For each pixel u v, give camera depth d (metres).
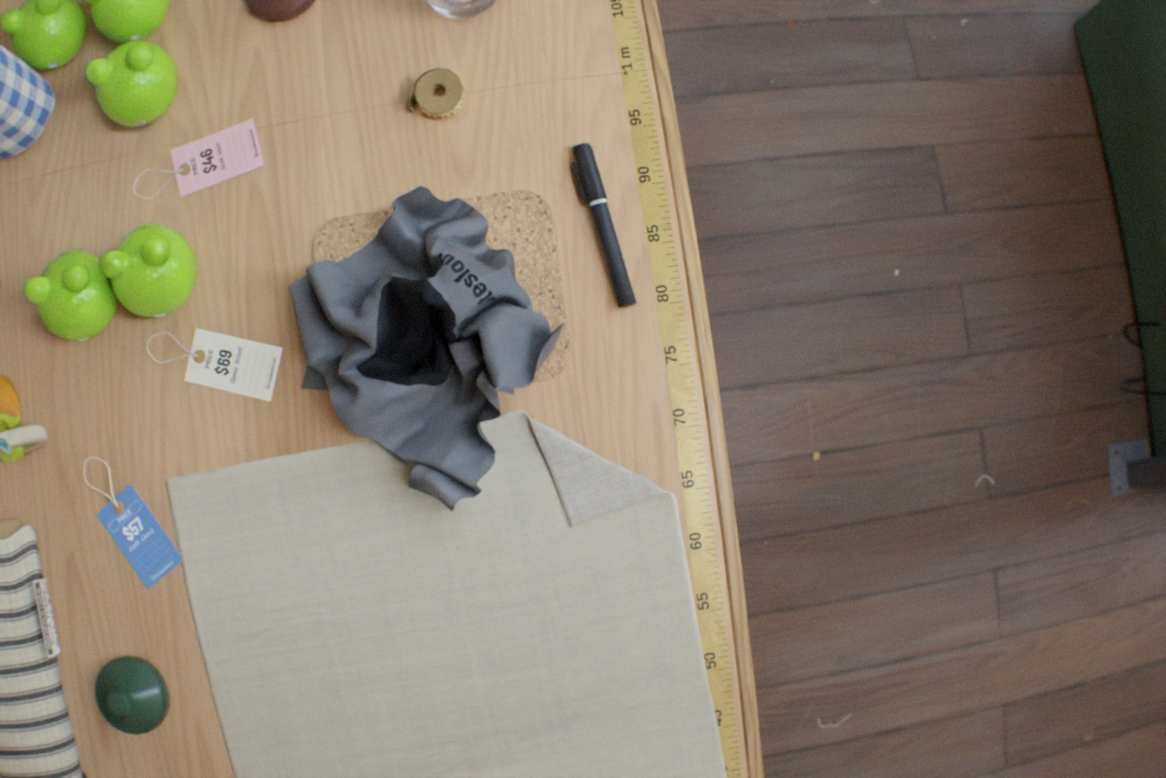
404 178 0.888
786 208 1.795
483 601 0.865
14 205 0.889
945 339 1.780
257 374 0.877
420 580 0.866
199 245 0.885
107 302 0.834
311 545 0.868
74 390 0.878
